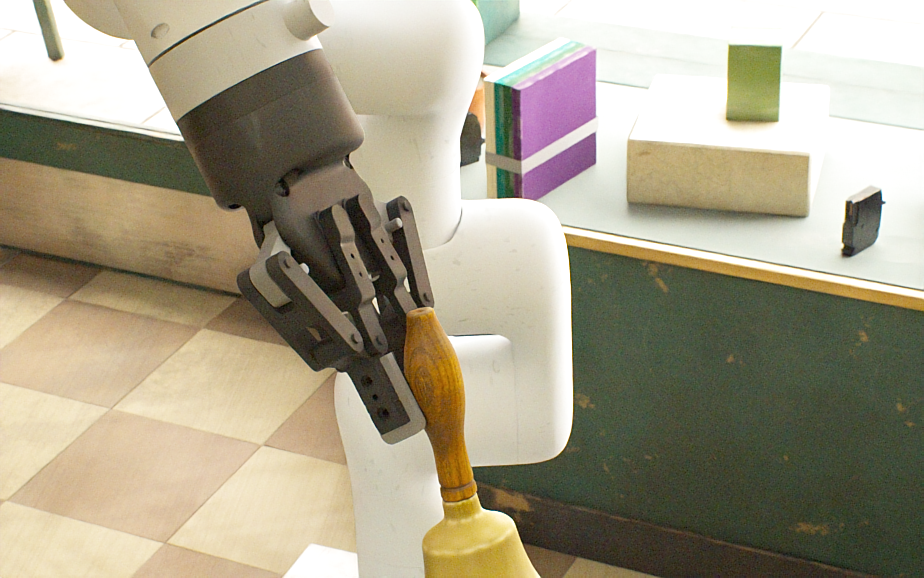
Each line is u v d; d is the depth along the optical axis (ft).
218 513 10.871
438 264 4.752
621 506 10.188
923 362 9.107
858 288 9.042
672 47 11.476
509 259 4.758
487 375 4.929
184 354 12.335
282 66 3.029
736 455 9.757
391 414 3.068
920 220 9.544
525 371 4.900
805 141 9.557
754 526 9.890
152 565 10.488
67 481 11.192
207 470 11.232
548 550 10.481
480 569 3.109
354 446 4.969
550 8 17.082
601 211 9.740
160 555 10.561
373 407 3.078
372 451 4.945
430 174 4.674
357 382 3.080
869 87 10.898
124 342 12.484
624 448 10.025
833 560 9.777
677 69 11.201
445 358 3.077
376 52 4.352
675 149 9.608
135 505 10.966
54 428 11.661
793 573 9.878
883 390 9.256
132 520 10.845
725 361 9.554
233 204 3.098
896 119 10.532
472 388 4.919
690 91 10.107
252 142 3.017
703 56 11.347
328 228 3.061
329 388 11.933
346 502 10.917
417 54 4.349
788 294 9.254
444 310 4.790
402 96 4.400
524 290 4.769
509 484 10.438
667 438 9.888
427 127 4.572
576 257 9.663
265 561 10.484
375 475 4.983
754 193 9.609
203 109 3.034
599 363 9.870
